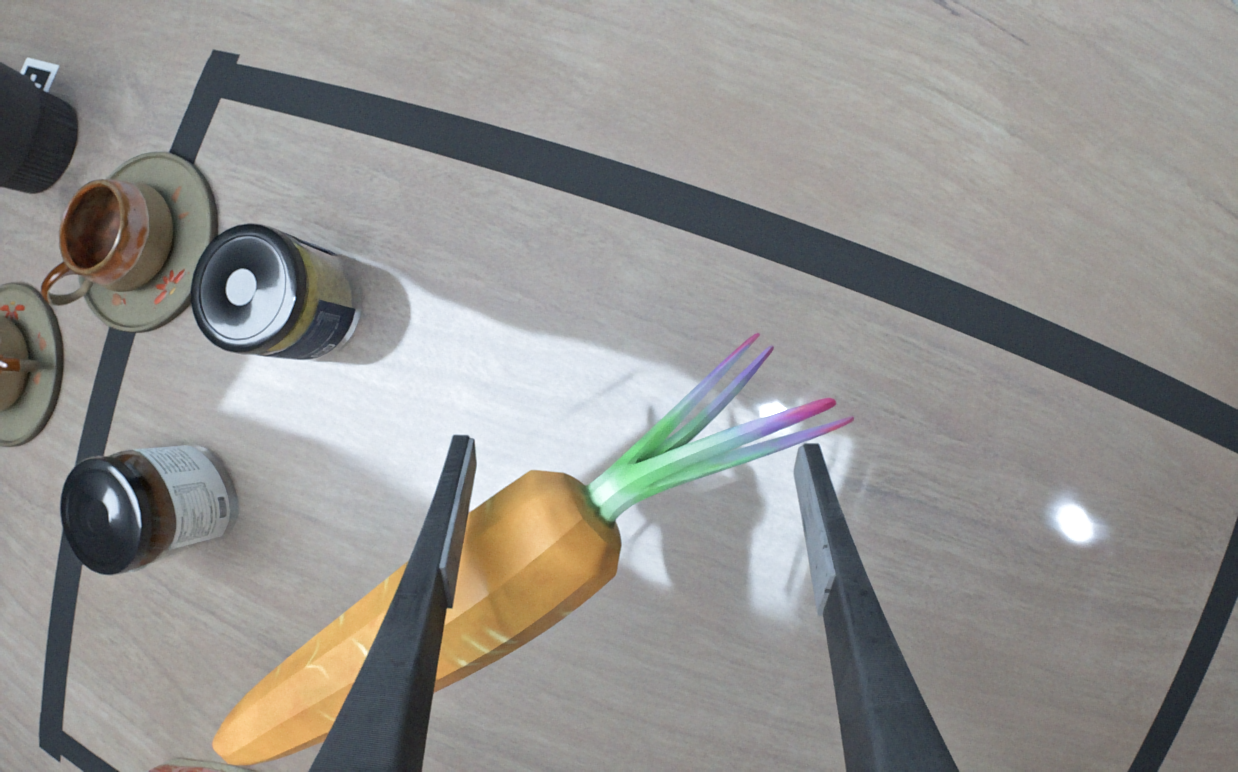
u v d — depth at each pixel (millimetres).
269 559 468
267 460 468
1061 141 419
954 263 426
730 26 442
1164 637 406
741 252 440
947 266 427
